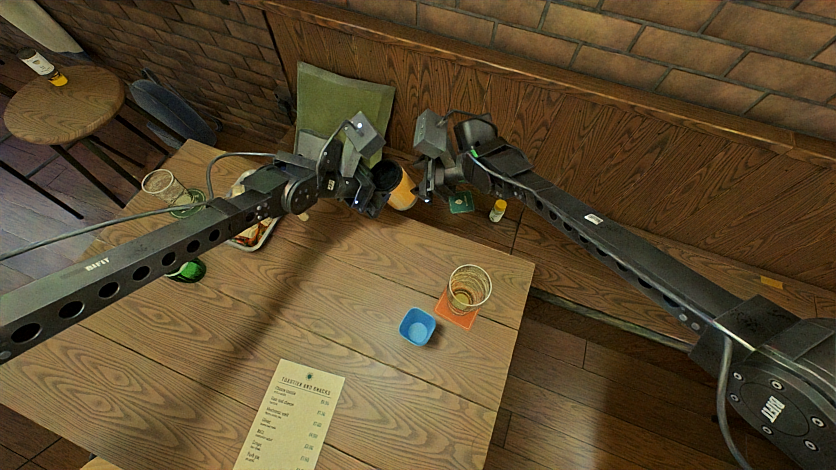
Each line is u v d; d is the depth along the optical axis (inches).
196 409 24.60
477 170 20.08
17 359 25.73
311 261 29.99
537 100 35.83
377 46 37.50
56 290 9.93
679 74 30.28
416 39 35.13
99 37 61.05
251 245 29.41
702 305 10.47
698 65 29.07
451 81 37.75
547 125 37.91
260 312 27.86
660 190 39.59
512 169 18.24
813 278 42.12
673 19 26.85
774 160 32.01
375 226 31.74
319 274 29.47
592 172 41.04
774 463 49.06
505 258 30.67
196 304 27.99
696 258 44.12
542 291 41.55
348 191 23.33
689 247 44.81
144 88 57.47
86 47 66.06
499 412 50.96
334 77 42.08
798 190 33.56
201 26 48.28
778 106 29.58
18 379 25.13
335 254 30.35
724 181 35.67
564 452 48.90
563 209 15.42
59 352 26.04
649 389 53.01
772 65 27.10
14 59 82.00
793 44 25.45
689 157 34.88
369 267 29.90
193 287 28.63
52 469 46.26
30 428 48.30
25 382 25.05
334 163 21.37
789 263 41.55
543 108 36.35
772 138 30.36
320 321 27.67
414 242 31.12
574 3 28.59
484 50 34.66
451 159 22.40
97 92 37.83
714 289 10.83
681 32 27.58
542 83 33.56
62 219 63.20
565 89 33.20
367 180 23.48
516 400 51.76
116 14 53.19
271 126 66.43
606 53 31.01
